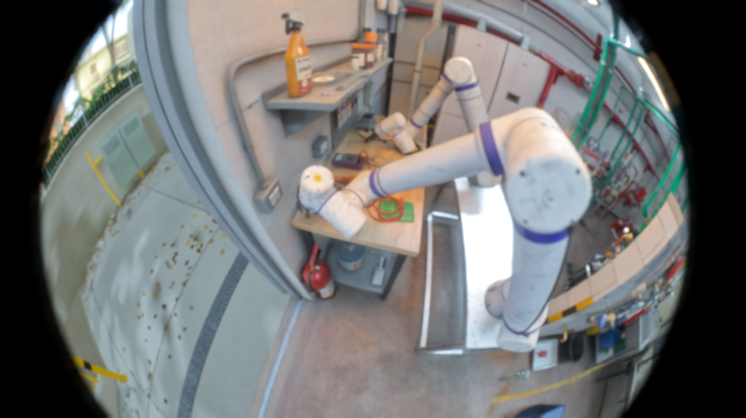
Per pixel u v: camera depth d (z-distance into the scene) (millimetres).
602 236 2021
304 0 407
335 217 616
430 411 959
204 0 129
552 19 810
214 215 682
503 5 1091
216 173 499
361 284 1453
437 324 1420
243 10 242
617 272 378
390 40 2068
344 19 739
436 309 1502
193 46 193
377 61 1018
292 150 762
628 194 1705
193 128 365
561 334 1132
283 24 402
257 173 556
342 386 1104
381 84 2264
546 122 205
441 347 877
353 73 665
